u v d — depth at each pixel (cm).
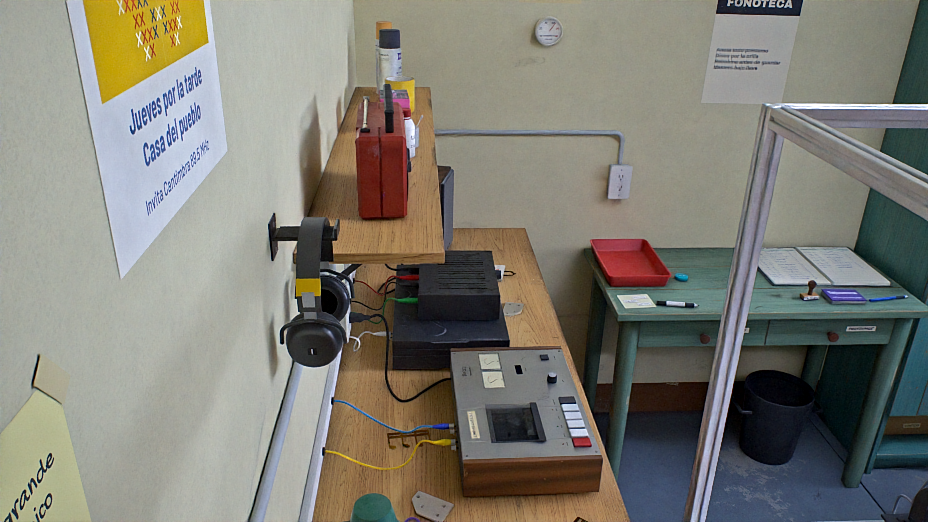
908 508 251.5
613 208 261.3
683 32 237.1
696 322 227.9
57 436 39.8
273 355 99.4
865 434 249.9
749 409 267.9
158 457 55.4
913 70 240.0
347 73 207.2
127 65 49.6
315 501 135.9
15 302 35.9
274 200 100.7
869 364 264.4
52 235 39.5
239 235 80.9
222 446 73.4
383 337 190.2
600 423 291.5
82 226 43.1
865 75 246.4
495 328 178.7
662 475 264.4
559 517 133.3
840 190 263.4
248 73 85.7
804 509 250.1
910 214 241.9
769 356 291.6
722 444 281.0
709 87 245.0
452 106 242.9
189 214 63.3
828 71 245.1
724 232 267.8
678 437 284.3
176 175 59.6
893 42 242.3
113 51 47.4
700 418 295.7
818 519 246.0
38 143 38.1
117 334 48.0
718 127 251.1
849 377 276.7
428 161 160.0
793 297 233.1
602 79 242.0
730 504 251.6
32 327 37.4
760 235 112.9
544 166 253.4
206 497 67.8
